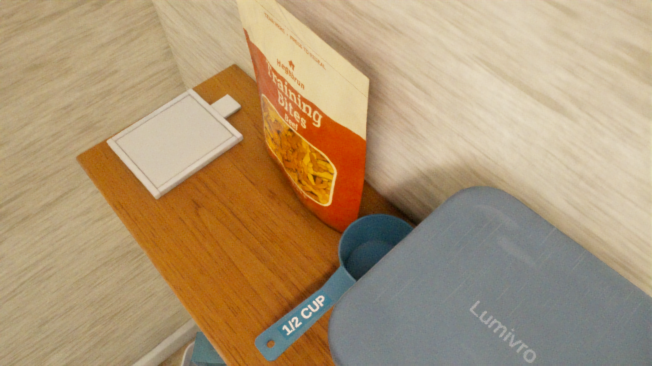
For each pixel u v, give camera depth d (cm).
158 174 49.5
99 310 107.7
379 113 40.2
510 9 24.7
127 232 98.0
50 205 81.2
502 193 24.6
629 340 20.7
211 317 42.1
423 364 20.4
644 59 20.9
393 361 20.5
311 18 39.8
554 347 20.6
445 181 38.4
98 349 116.9
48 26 63.3
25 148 71.8
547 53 24.5
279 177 49.6
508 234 23.4
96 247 94.7
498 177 33.0
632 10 20.1
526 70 26.1
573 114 25.4
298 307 38.2
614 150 24.7
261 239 46.0
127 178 50.1
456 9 27.4
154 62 77.4
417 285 22.2
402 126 38.6
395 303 21.8
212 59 65.0
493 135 31.0
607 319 21.1
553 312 21.4
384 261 22.8
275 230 46.4
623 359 20.2
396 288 22.2
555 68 24.6
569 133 26.3
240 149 51.7
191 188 49.2
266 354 36.4
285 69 36.6
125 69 74.7
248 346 40.7
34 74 65.9
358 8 34.3
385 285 22.2
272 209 47.7
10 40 61.3
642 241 26.7
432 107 34.2
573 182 28.1
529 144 29.0
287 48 35.2
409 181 42.8
